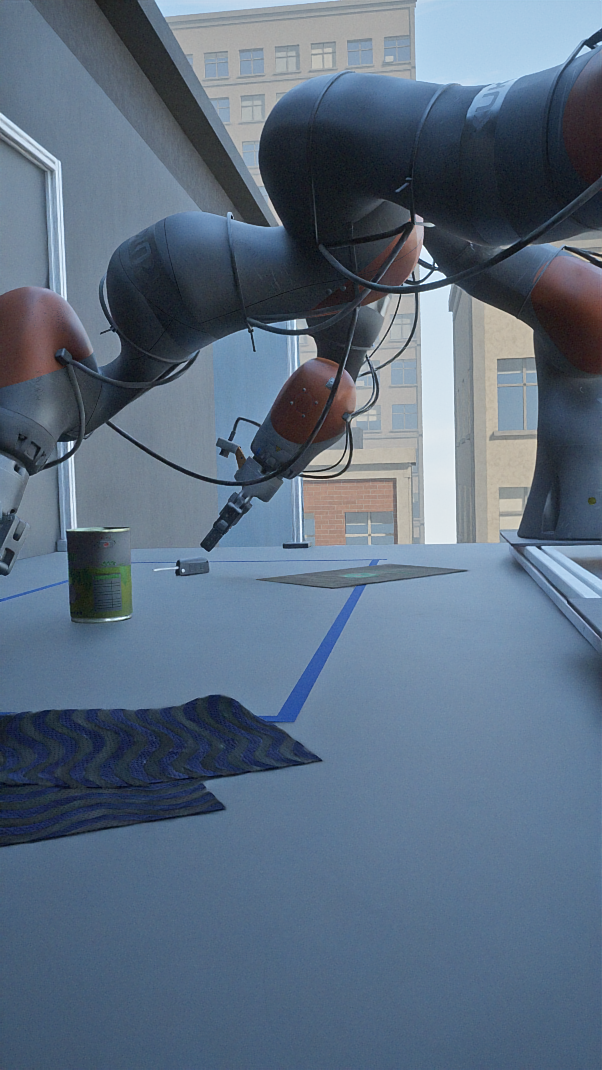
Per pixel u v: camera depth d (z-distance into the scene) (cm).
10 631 101.6
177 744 54.3
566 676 71.8
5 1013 28.2
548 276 147.2
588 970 29.6
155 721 57.1
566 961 30.2
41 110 306.9
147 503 418.1
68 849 40.6
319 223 87.9
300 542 210.3
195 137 587.3
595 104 64.1
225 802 45.9
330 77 83.6
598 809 43.6
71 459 221.3
